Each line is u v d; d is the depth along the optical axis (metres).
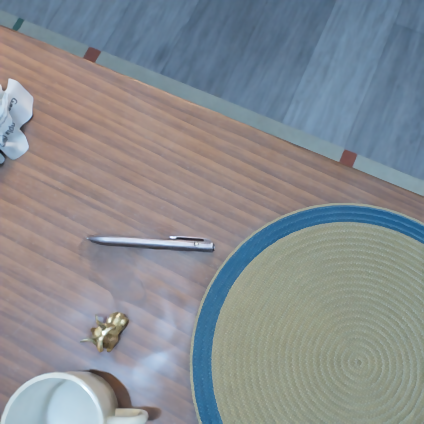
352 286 0.499
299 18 1.476
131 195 0.531
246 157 0.544
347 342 0.483
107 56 1.430
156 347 0.487
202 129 0.554
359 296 0.494
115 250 0.514
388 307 0.491
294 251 0.507
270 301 0.494
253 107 1.391
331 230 0.515
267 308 0.492
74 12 1.476
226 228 0.522
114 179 0.536
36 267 0.509
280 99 1.399
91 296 0.501
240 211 0.527
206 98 1.394
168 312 0.497
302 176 0.539
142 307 0.498
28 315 0.495
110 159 0.543
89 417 0.465
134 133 0.552
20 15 1.472
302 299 0.494
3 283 0.504
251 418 0.462
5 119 0.517
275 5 1.488
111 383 0.477
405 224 0.516
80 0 1.488
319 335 0.483
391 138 1.368
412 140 1.366
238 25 1.467
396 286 0.499
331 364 0.477
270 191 0.534
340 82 1.416
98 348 0.455
